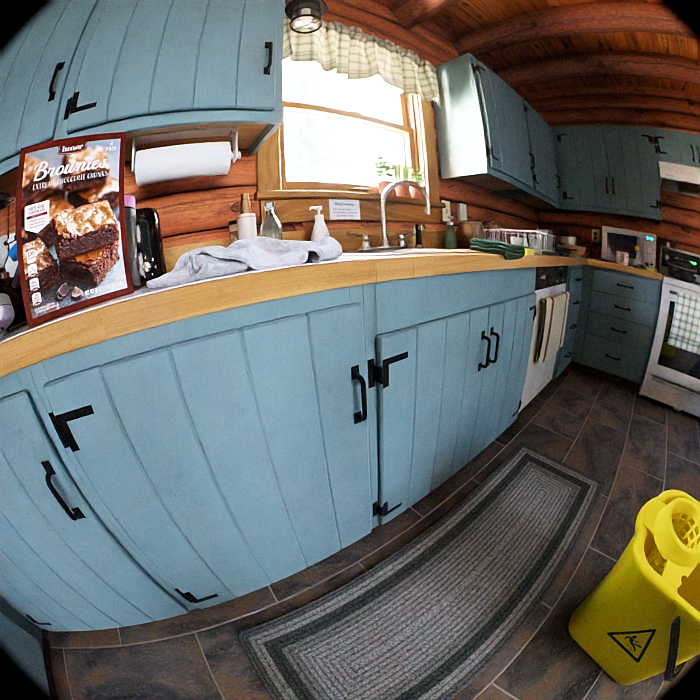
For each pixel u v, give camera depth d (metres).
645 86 0.725
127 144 0.498
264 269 0.410
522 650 0.386
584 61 0.830
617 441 1.088
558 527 0.759
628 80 0.805
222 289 0.372
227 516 0.487
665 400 1.169
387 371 0.632
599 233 1.803
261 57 0.482
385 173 1.159
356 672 0.418
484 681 0.330
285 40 0.647
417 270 0.577
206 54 0.400
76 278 0.281
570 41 0.755
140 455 0.364
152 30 0.270
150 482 0.384
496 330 0.893
